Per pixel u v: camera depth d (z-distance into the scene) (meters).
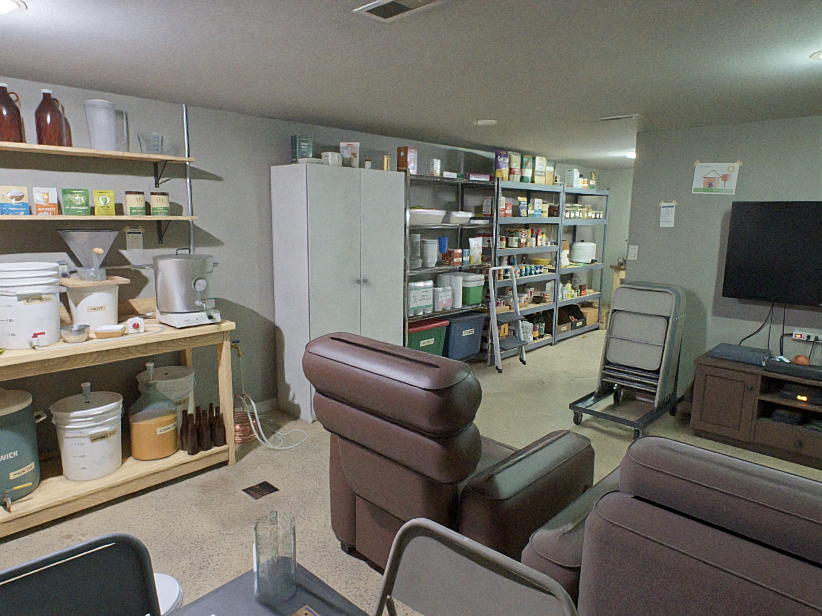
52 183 2.855
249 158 3.651
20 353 2.319
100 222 3.043
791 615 1.027
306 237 3.548
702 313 3.943
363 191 3.819
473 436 1.670
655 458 1.345
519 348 5.338
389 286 4.126
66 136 2.874
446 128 4.072
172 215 3.327
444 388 1.560
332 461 2.267
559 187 5.794
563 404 4.225
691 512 1.271
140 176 3.165
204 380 3.616
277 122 3.770
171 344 2.793
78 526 2.519
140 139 3.140
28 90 2.731
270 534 2.476
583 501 1.703
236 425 3.375
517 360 5.479
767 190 3.580
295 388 3.848
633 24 1.808
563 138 4.521
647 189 4.117
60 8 1.737
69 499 2.535
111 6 1.713
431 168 4.404
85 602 1.102
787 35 1.898
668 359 3.756
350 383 1.806
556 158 6.131
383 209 3.980
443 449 1.618
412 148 4.194
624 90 2.760
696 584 1.139
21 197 2.613
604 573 1.286
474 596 1.118
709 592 1.122
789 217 3.348
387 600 1.233
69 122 2.876
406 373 1.657
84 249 2.696
